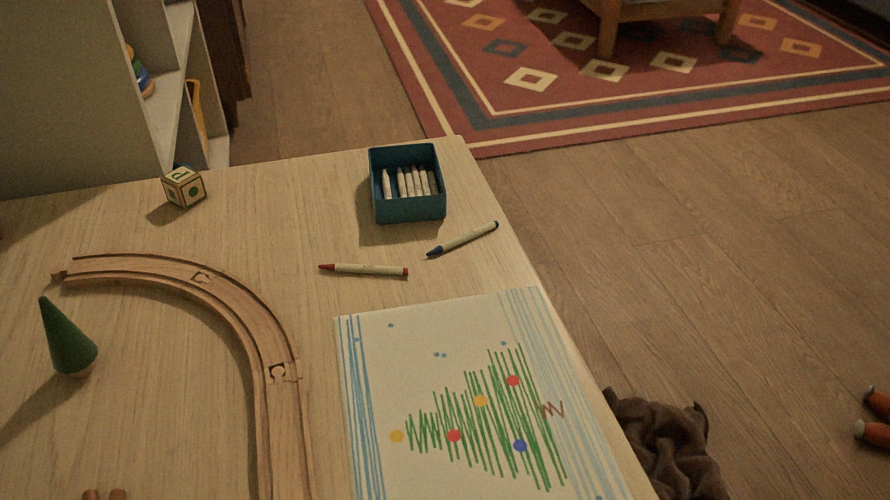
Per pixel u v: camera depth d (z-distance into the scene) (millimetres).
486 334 581
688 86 1963
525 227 1440
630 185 1565
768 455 993
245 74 1662
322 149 1702
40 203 742
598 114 1827
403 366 553
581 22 2371
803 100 1894
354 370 550
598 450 489
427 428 505
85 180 804
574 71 2046
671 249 1378
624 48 2186
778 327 1201
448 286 630
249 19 2438
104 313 604
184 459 485
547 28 2326
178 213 725
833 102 1885
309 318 598
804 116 1831
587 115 1823
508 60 2112
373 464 481
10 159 762
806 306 1243
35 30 682
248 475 474
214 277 625
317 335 582
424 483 469
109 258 647
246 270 650
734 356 1148
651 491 463
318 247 677
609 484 467
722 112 1835
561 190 1550
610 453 486
